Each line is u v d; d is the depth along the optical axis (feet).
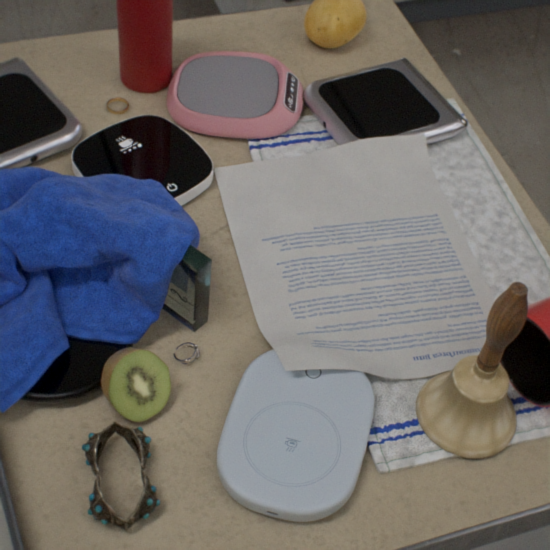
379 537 2.445
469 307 2.929
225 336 2.793
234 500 2.471
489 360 2.460
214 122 3.269
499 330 2.351
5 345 2.559
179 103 3.311
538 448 2.654
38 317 2.595
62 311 2.707
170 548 2.374
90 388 2.580
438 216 3.159
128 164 3.114
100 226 2.606
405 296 2.930
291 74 3.448
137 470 2.499
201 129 3.285
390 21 3.837
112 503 2.435
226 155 3.267
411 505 2.509
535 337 2.809
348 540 2.432
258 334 2.809
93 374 2.603
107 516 2.350
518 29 9.136
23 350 2.548
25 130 3.150
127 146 3.165
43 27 8.484
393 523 2.472
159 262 2.595
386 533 2.453
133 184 2.883
